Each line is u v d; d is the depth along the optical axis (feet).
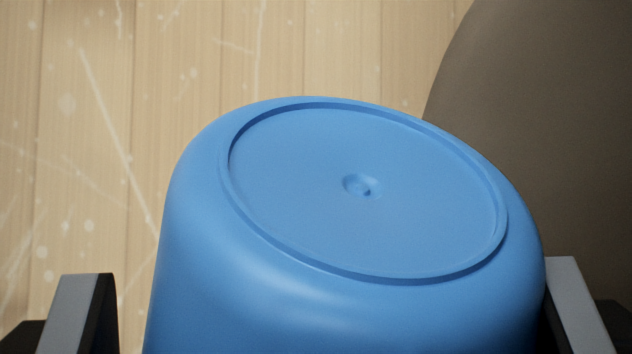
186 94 0.985
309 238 0.517
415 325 0.493
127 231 0.949
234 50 1.008
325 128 0.589
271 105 0.590
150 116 0.970
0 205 0.912
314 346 0.489
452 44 1.073
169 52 0.985
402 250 0.522
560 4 0.875
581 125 0.788
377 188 0.559
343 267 0.500
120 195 0.951
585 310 0.535
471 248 0.532
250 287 0.498
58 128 0.938
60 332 0.528
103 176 0.948
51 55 0.944
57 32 0.949
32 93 0.934
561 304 0.540
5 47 0.931
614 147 0.745
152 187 0.962
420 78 1.078
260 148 0.565
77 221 0.934
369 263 0.511
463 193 0.566
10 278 0.907
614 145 0.746
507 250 0.537
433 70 1.084
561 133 0.811
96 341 0.530
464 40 1.043
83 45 0.956
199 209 0.525
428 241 0.531
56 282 0.921
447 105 1.012
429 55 1.085
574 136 0.794
